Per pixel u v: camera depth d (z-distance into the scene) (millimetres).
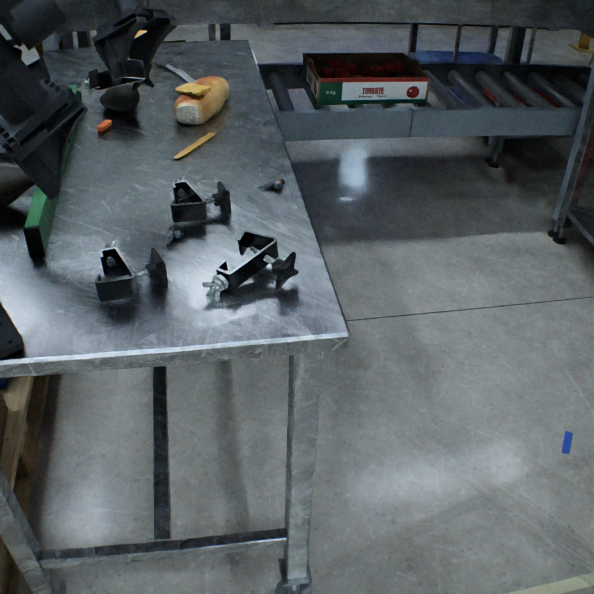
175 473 1538
